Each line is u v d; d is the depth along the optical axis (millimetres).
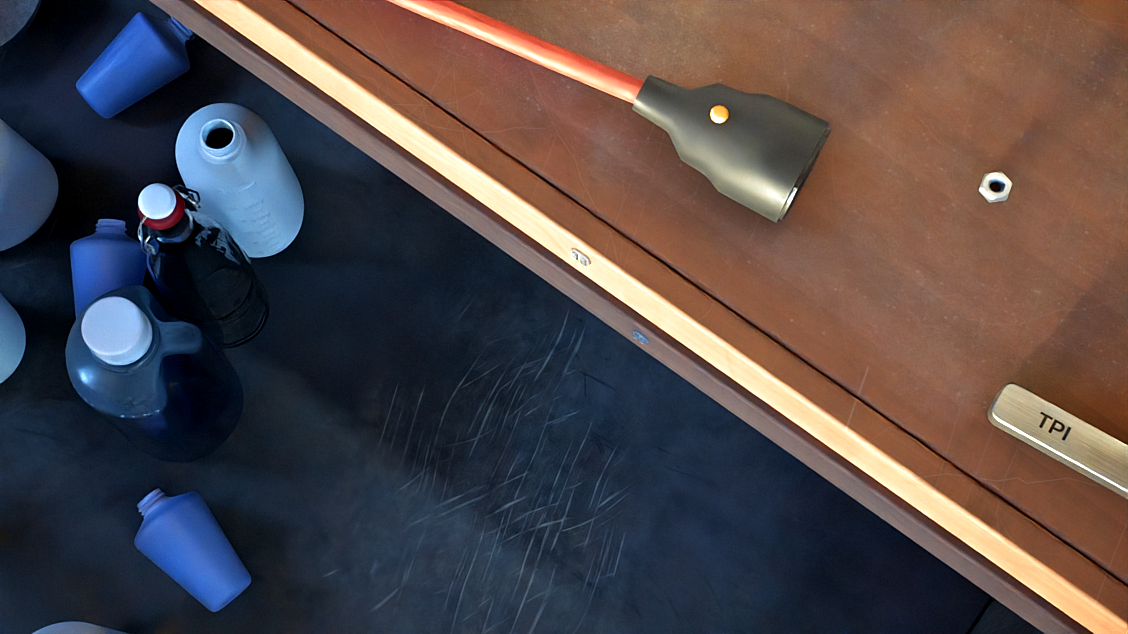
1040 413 590
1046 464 594
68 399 1433
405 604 1387
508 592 1390
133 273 1416
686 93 606
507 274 1460
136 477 1416
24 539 1403
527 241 794
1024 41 635
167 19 1522
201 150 1293
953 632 1379
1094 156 623
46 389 1435
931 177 621
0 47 1481
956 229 616
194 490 1413
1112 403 599
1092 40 635
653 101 606
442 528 1403
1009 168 622
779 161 589
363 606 1387
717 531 1402
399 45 636
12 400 1433
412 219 1473
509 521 1405
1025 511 590
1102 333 606
